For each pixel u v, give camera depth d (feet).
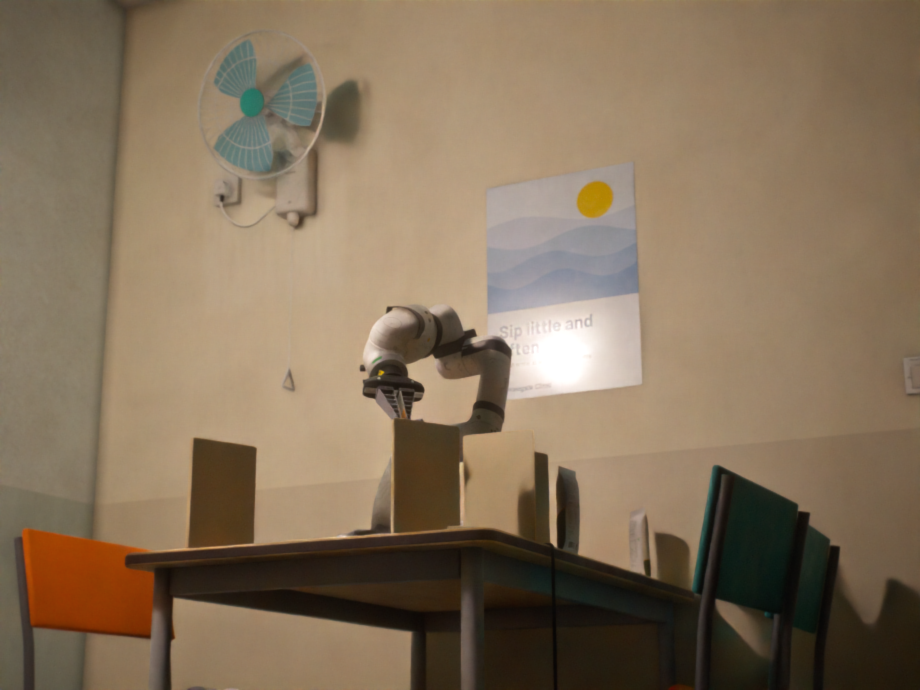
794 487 10.927
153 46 15.037
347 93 13.749
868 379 10.876
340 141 13.647
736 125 11.868
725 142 11.874
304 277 13.448
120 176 14.798
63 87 14.247
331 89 13.847
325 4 14.138
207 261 14.013
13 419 13.050
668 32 12.362
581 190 12.360
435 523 8.306
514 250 12.510
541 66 12.851
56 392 13.611
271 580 8.466
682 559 11.179
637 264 11.957
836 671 10.465
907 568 10.419
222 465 8.921
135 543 13.571
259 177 13.209
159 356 13.991
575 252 12.241
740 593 8.049
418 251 12.954
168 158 14.564
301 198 13.432
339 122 13.707
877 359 10.883
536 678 11.474
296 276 13.492
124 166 14.807
